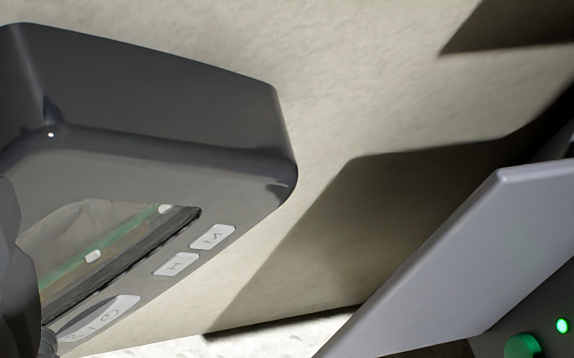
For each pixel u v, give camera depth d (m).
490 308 0.486
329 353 0.468
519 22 0.403
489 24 0.397
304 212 0.467
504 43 0.411
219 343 0.538
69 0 0.315
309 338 0.555
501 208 0.403
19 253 0.134
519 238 0.432
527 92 0.447
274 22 0.355
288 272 0.510
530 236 0.434
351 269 0.530
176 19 0.337
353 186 0.463
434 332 0.487
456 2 0.379
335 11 0.361
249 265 0.490
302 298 0.539
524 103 0.454
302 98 0.396
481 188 0.394
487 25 0.397
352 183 0.460
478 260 0.436
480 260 0.437
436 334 0.490
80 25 0.325
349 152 0.438
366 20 0.370
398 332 0.472
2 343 0.125
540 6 0.399
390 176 0.466
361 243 0.510
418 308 0.457
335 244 0.502
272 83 0.382
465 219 0.402
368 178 0.461
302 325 0.557
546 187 0.401
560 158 0.441
